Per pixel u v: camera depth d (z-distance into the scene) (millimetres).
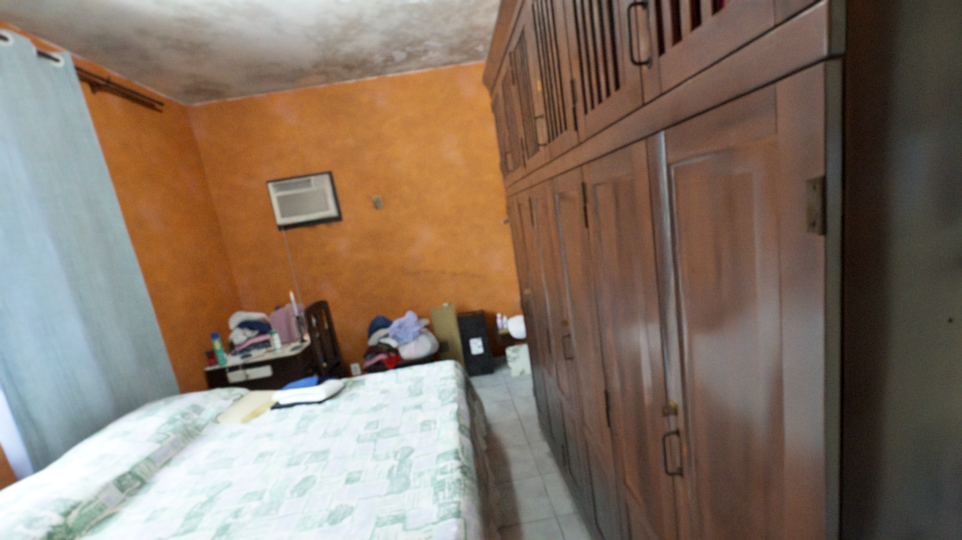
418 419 1690
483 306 3865
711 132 549
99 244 2200
